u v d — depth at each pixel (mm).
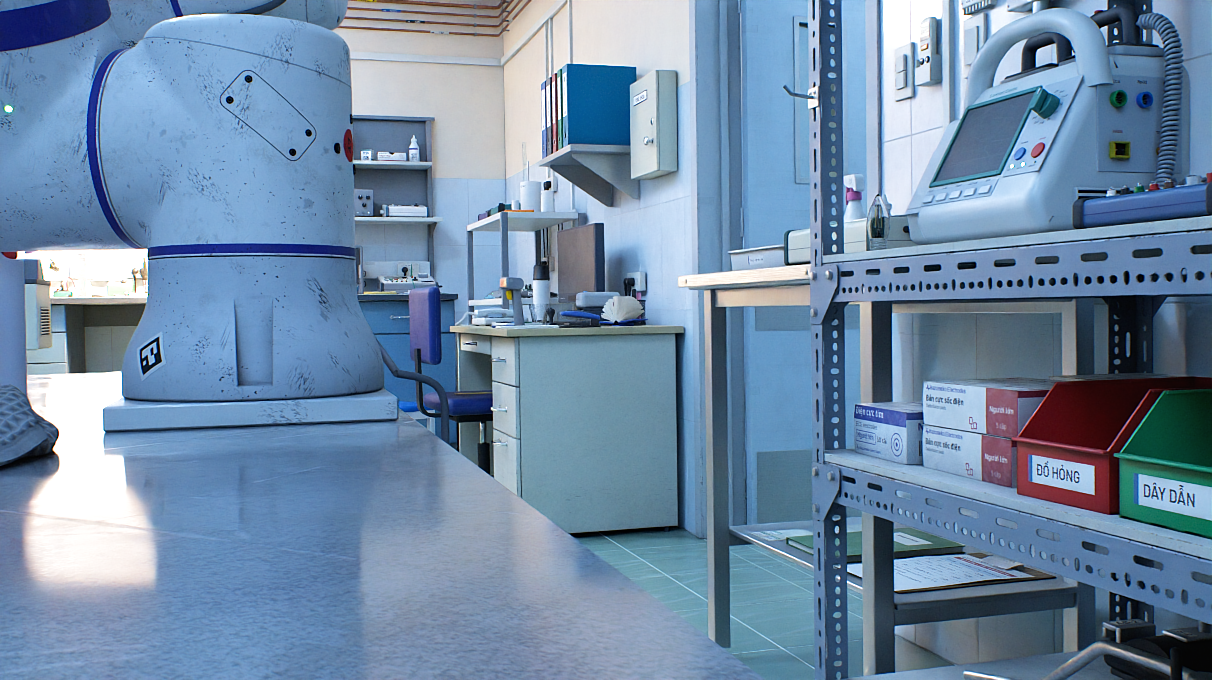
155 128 851
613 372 4112
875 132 2861
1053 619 2276
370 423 845
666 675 255
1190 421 1226
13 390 694
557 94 4693
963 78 2522
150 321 868
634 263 4715
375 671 261
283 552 393
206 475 584
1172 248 1092
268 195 856
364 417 856
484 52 7005
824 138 1797
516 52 6663
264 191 855
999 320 2419
